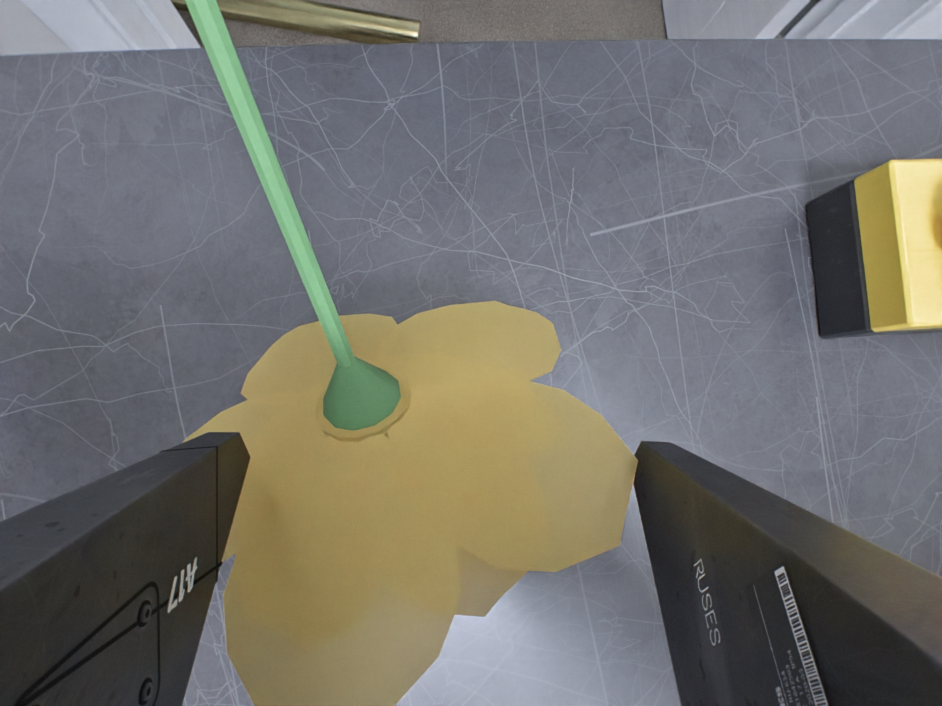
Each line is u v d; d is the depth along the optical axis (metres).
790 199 0.280
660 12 1.255
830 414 0.274
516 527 0.111
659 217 0.274
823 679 0.063
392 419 0.123
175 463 0.096
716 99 0.280
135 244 0.253
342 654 0.100
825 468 0.272
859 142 0.285
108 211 0.253
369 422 0.121
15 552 0.062
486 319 0.162
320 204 0.261
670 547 0.106
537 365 0.144
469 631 0.254
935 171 0.228
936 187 0.227
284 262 0.258
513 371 0.141
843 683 0.059
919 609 0.057
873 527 0.272
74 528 0.069
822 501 0.271
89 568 0.068
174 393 0.250
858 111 0.286
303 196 0.261
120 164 0.255
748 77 0.282
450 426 0.125
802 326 0.276
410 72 0.269
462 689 0.252
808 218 0.278
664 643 0.260
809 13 0.863
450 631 0.253
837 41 0.288
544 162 0.271
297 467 0.121
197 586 0.100
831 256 0.264
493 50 0.273
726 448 0.269
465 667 0.252
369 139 0.265
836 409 0.274
